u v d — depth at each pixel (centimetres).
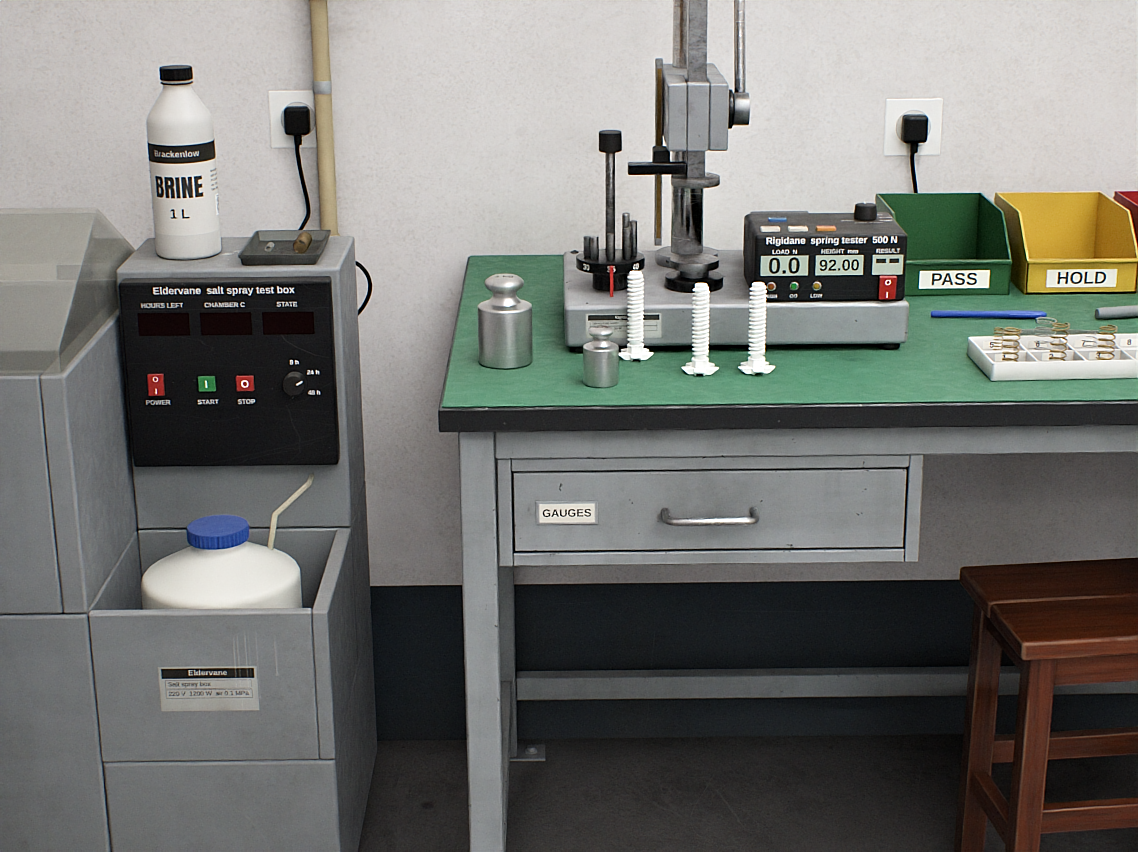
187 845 234.4
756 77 267.3
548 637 294.2
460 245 274.5
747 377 212.4
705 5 217.4
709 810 277.6
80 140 269.3
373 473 285.5
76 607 224.2
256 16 264.1
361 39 265.2
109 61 265.8
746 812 276.9
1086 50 266.5
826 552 211.5
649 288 228.2
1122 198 260.6
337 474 248.9
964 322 234.8
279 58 265.9
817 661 295.9
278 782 231.8
